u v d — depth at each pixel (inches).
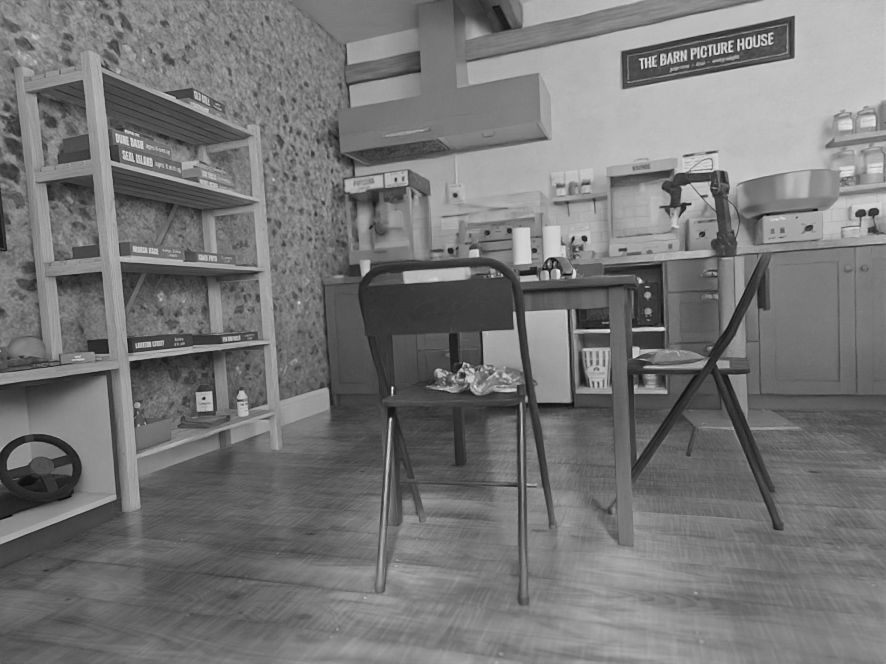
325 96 168.58
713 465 90.39
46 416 82.38
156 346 89.65
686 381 132.67
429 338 152.61
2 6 84.89
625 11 151.49
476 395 56.91
